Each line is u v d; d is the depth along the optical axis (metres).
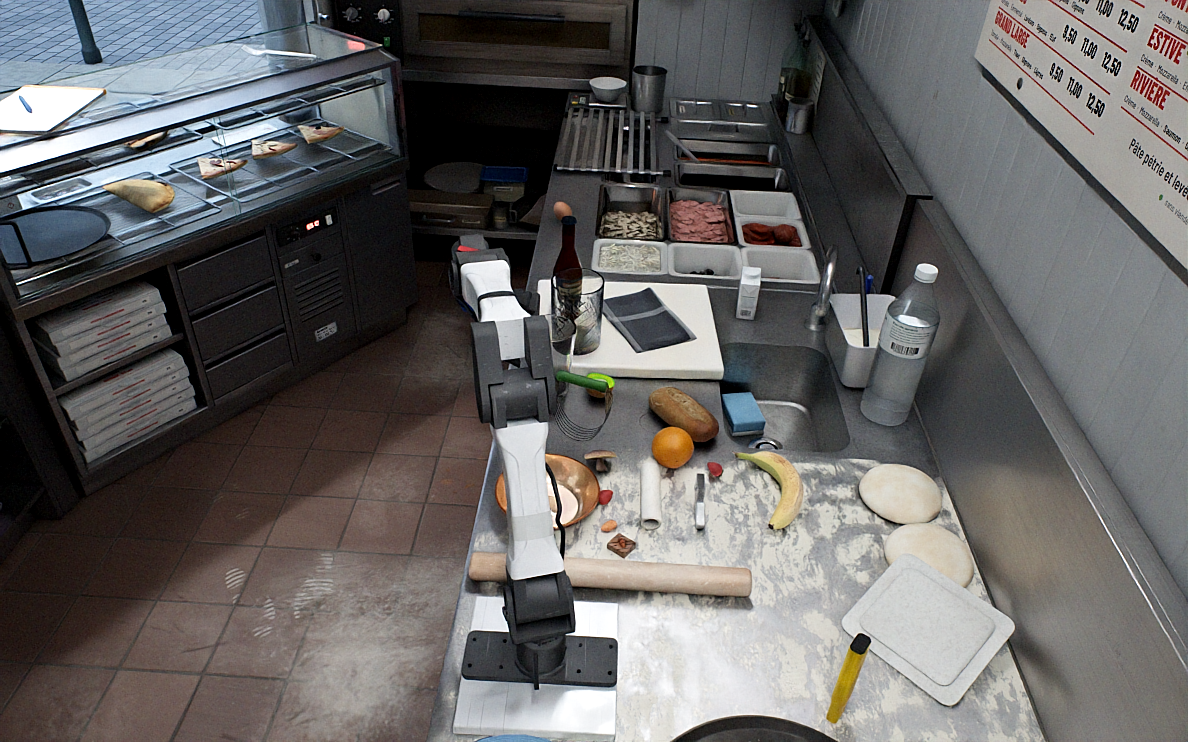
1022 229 1.359
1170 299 0.986
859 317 1.796
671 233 2.187
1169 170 0.983
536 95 4.196
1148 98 1.031
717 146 2.690
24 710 2.037
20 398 2.300
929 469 1.508
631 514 1.398
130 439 2.575
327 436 2.849
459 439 2.857
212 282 2.553
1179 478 0.952
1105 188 1.133
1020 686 1.164
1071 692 1.055
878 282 1.919
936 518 1.413
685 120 2.821
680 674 1.163
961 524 1.401
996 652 1.169
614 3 2.964
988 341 1.350
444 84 4.188
